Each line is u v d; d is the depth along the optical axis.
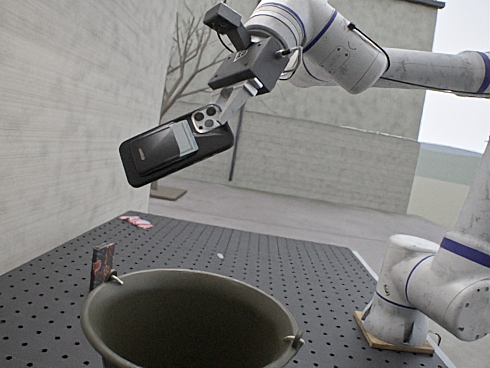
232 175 9.450
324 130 9.312
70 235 1.683
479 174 0.729
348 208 8.820
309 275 1.352
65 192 1.572
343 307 1.091
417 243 0.879
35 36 1.127
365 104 9.130
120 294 0.535
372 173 9.391
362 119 9.188
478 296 0.650
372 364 0.777
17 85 1.091
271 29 0.492
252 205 7.082
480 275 0.665
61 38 1.293
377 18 8.802
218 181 9.643
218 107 0.487
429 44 8.790
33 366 0.580
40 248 1.410
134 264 1.181
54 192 1.471
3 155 1.086
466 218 0.723
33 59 1.147
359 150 9.330
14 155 1.147
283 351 0.421
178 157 0.461
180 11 9.054
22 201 1.237
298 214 6.875
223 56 9.157
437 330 2.553
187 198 6.713
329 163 9.420
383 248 5.088
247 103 9.279
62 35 1.295
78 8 1.362
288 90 9.181
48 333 0.692
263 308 0.565
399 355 0.828
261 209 6.795
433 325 2.638
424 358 0.822
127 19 1.892
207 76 9.258
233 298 0.608
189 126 0.479
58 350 0.644
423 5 8.660
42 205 1.386
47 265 1.028
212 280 0.629
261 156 9.493
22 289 0.848
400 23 8.763
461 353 2.221
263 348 0.533
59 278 0.960
